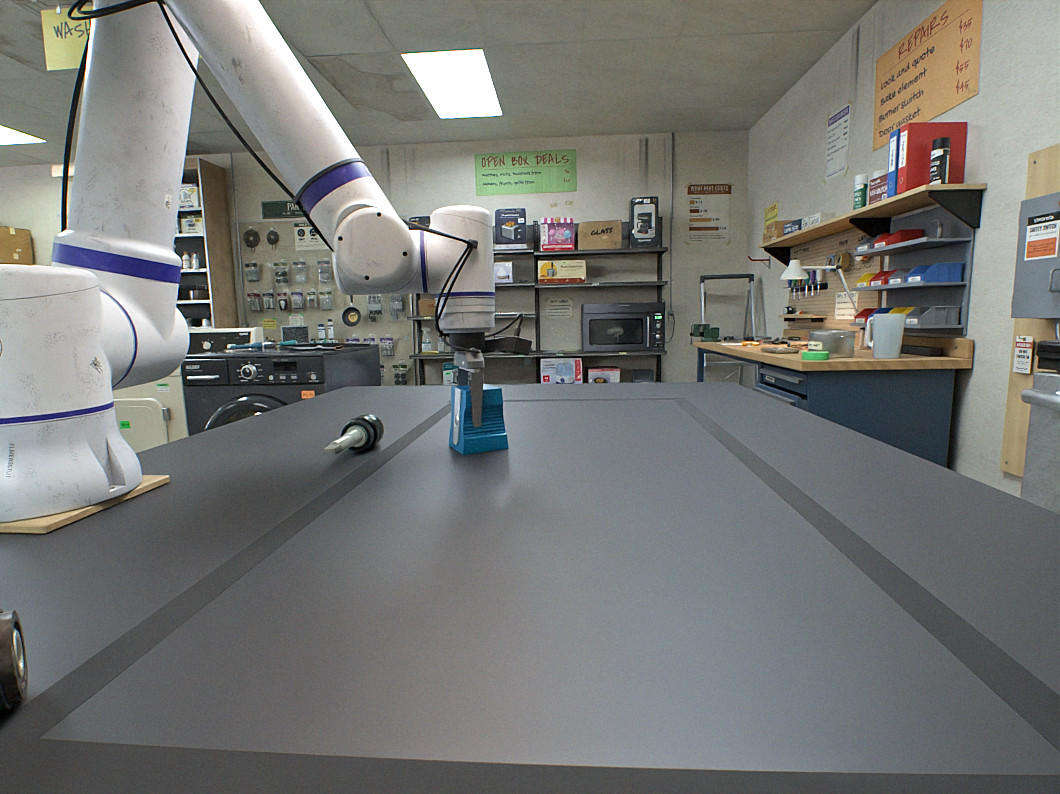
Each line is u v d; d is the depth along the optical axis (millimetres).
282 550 522
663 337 4945
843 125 3347
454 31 3206
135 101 726
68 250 723
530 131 4991
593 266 5310
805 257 3871
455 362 923
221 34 618
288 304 5526
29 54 3284
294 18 3021
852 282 3241
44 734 287
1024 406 2024
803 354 2401
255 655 356
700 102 4375
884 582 433
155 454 922
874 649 347
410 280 802
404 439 999
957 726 280
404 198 5333
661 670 333
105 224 735
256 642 371
